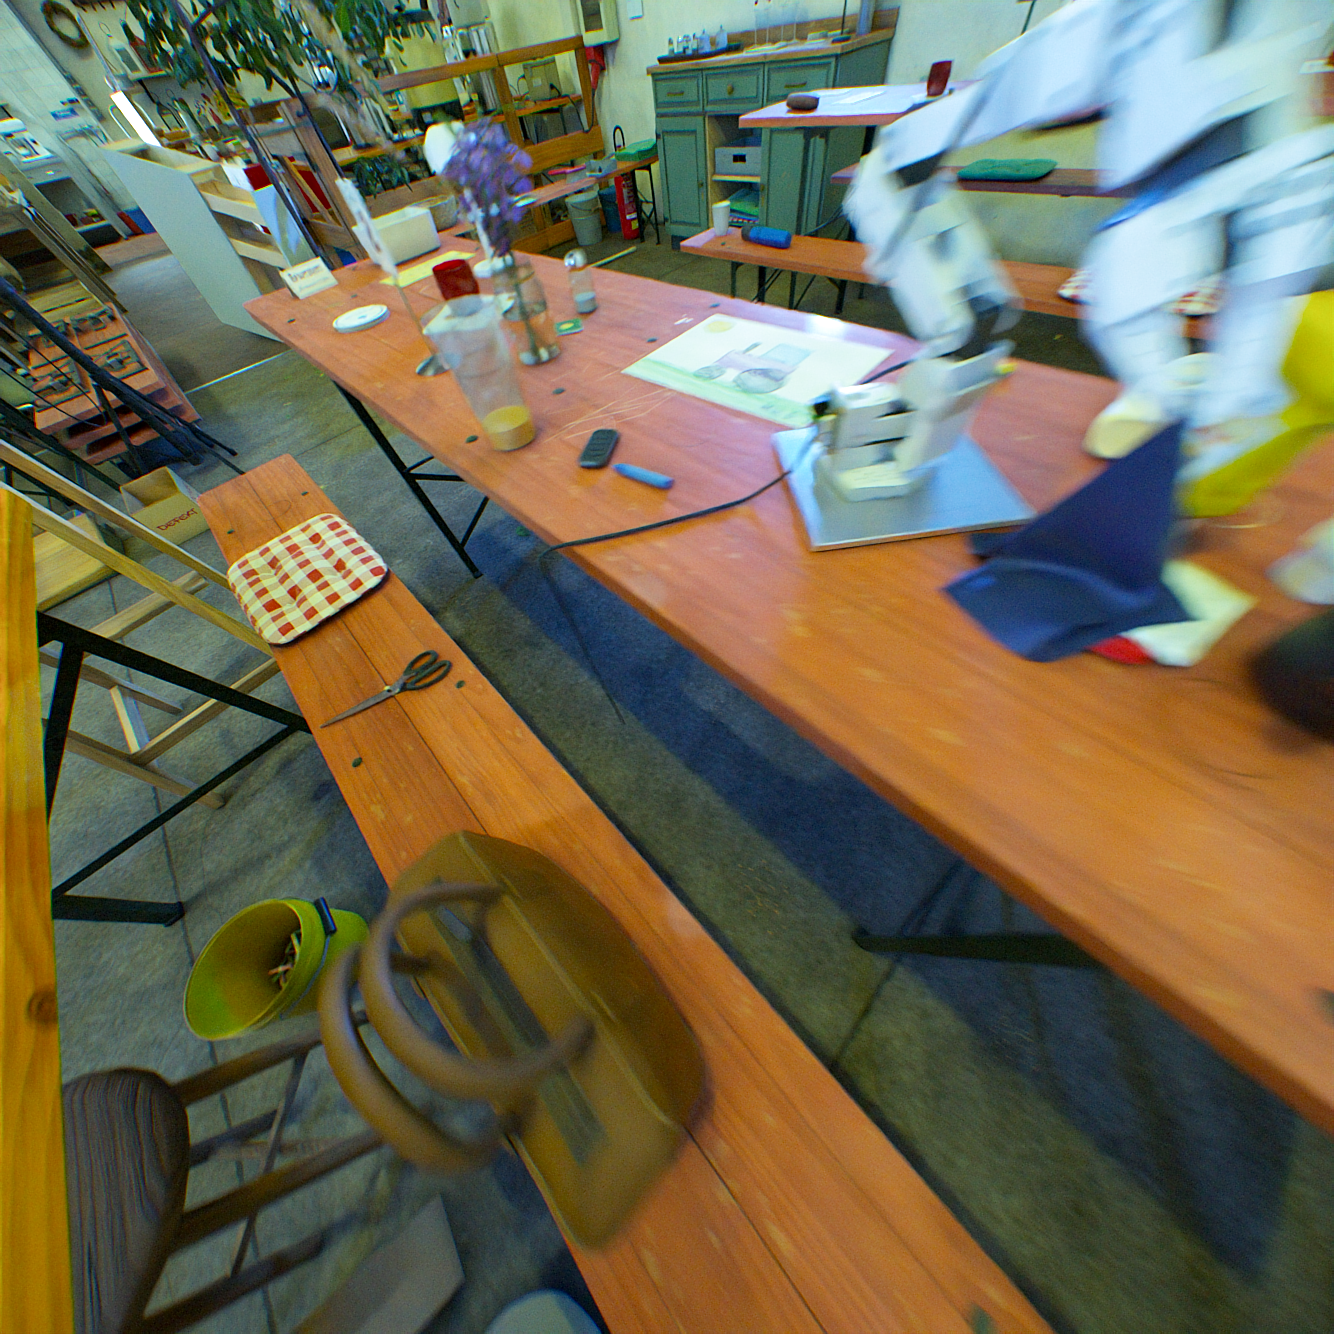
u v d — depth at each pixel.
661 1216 0.368
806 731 0.306
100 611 1.683
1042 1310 0.594
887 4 2.167
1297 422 0.249
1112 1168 0.655
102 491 2.230
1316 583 0.292
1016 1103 0.702
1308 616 0.251
